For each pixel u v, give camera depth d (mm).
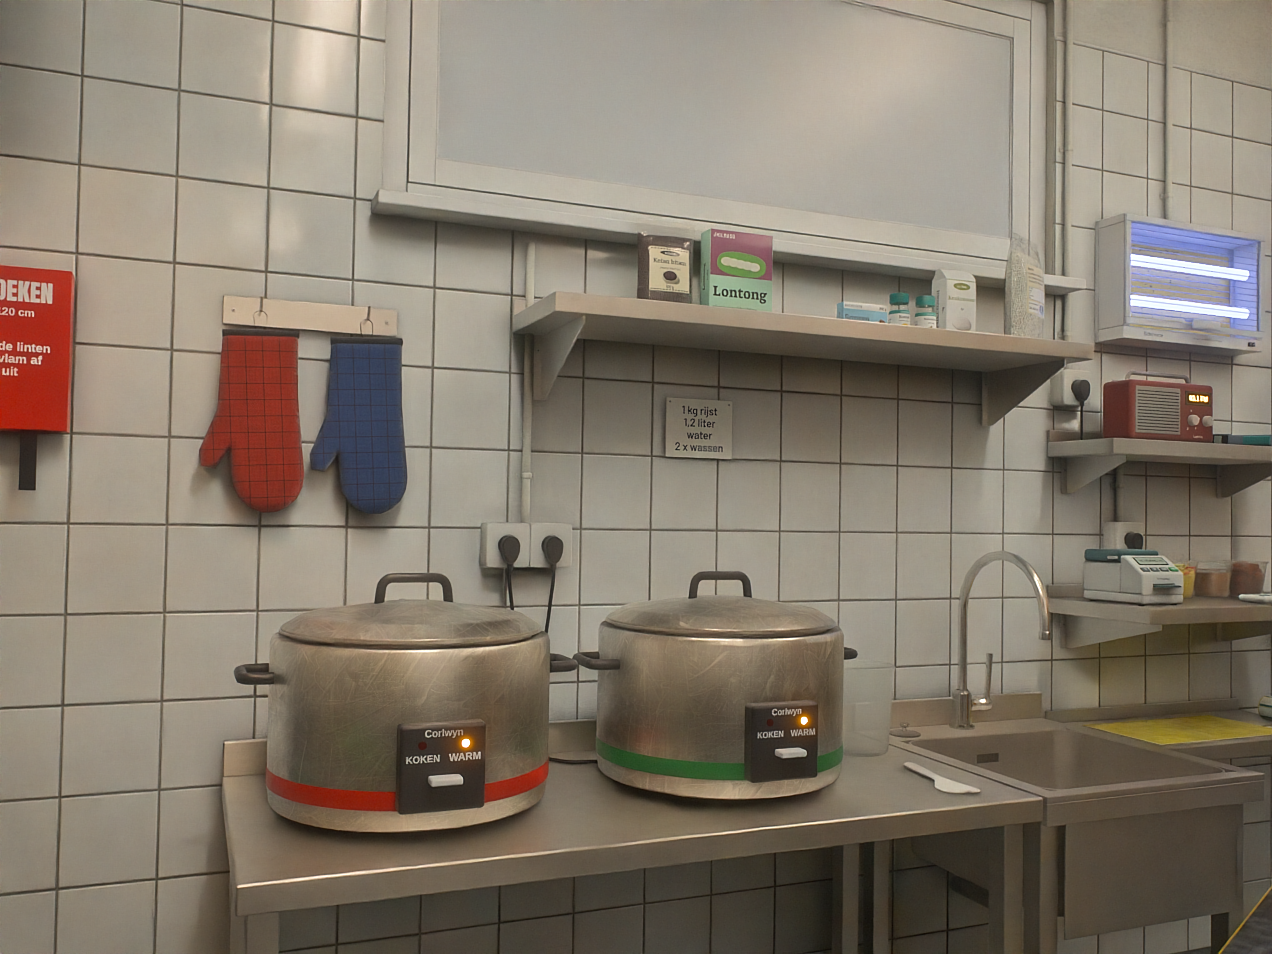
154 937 1827
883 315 2247
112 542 1811
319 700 1502
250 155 1906
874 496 2393
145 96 1843
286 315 1909
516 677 1575
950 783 1866
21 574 1759
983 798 1794
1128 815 1876
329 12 1962
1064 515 2600
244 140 1902
